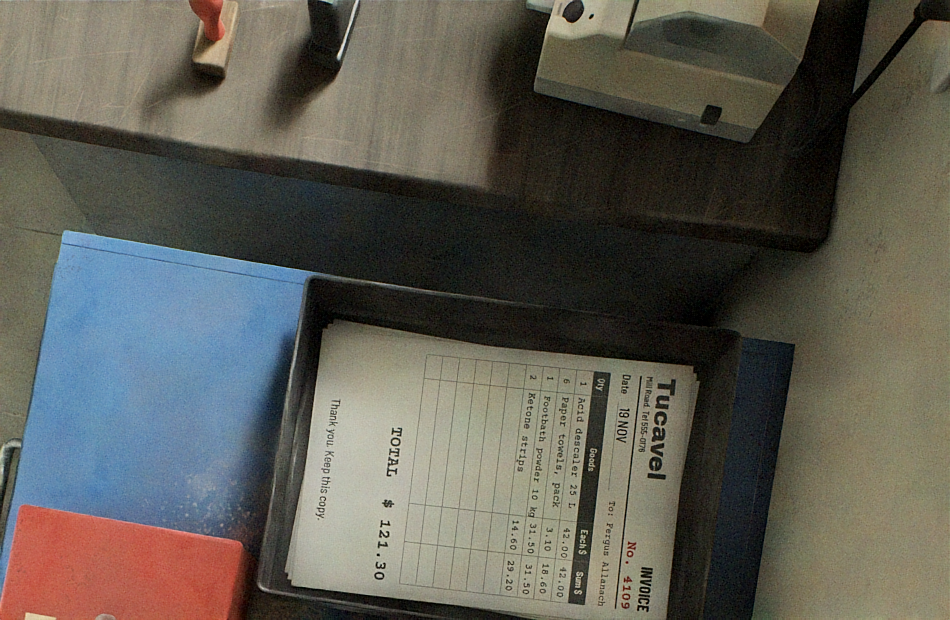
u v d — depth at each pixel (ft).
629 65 2.203
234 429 2.469
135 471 2.469
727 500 2.416
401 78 2.417
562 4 2.202
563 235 2.673
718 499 2.237
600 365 2.422
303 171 2.450
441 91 2.411
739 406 2.432
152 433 2.475
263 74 2.428
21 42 2.453
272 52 2.432
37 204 4.996
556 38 2.183
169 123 2.427
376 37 2.426
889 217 2.053
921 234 1.894
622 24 2.128
